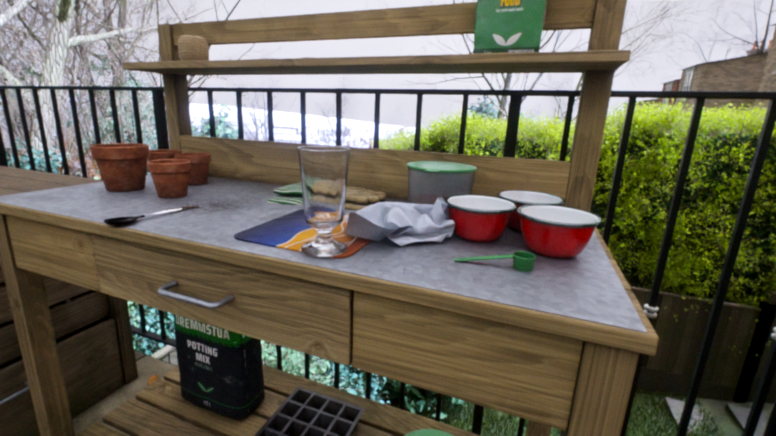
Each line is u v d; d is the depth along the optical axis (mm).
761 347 4400
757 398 826
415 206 685
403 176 930
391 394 4722
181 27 1095
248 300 585
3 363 1135
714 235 4543
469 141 5505
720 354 4604
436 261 543
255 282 571
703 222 4518
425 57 733
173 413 1088
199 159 998
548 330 409
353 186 987
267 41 1001
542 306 422
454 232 653
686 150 776
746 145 4280
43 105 4160
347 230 618
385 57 762
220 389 1045
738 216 773
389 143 6282
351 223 601
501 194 728
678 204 801
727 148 4343
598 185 4926
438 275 495
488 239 619
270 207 815
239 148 1100
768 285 4521
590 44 729
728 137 4434
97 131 1447
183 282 632
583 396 421
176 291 644
